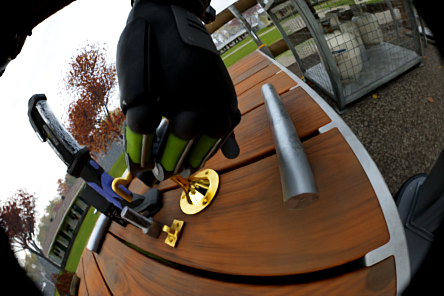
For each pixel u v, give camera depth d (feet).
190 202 0.598
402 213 0.344
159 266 0.416
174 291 0.292
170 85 0.186
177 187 0.855
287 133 0.333
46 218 51.027
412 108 0.886
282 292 0.173
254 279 1.325
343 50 1.670
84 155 0.549
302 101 0.617
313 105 0.544
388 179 0.964
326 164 0.345
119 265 0.539
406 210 0.322
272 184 0.434
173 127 0.207
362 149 0.280
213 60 0.249
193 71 0.201
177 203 0.692
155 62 0.173
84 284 0.505
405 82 1.107
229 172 0.620
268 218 0.356
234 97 0.292
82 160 0.534
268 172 0.481
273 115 0.426
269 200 0.399
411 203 0.305
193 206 0.581
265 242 0.306
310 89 0.646
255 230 0.352
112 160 146.204
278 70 1.139
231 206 0.475
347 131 0.354
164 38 0.183
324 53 1.711
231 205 0.478
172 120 0.205
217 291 0.247
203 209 0.540
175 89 0.188
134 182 1.612
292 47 3.283
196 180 0.614
